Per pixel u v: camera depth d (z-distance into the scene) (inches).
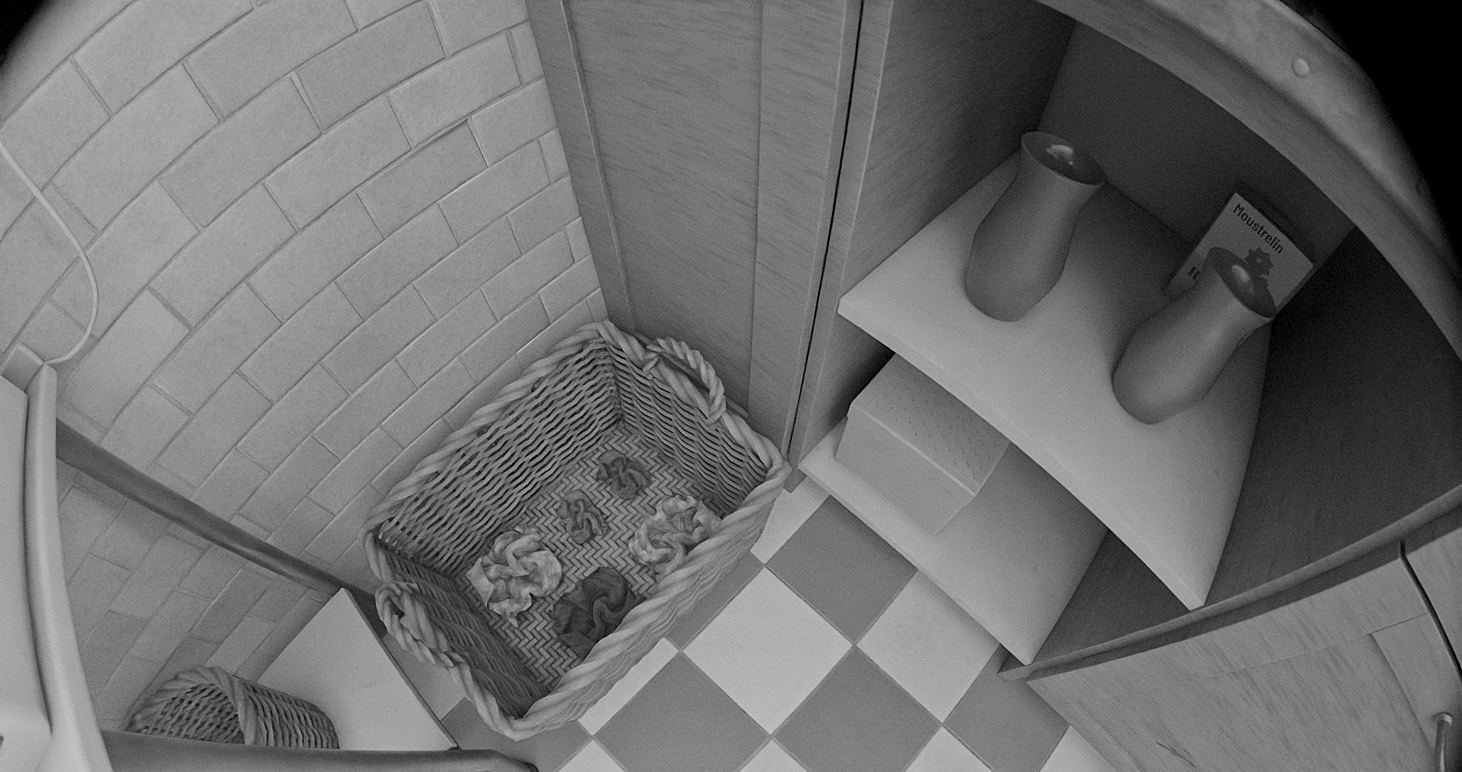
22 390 10.18
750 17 12.03
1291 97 3.48
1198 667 15.55
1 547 6.63
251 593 27.69
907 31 10.59
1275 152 13.17
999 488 32.26
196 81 10.13
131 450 16.72
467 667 25.27
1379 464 7.67
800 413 29.30
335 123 15.48
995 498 32.05
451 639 28.00
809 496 38.08
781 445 32.02
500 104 20.05
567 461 40.56
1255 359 18.43
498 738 33.72
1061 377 18.59
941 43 11.94
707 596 36.14
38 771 5.71
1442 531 4.70
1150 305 19.81
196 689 20.83
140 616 21.22
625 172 22.89
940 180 19.52
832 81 12.03
